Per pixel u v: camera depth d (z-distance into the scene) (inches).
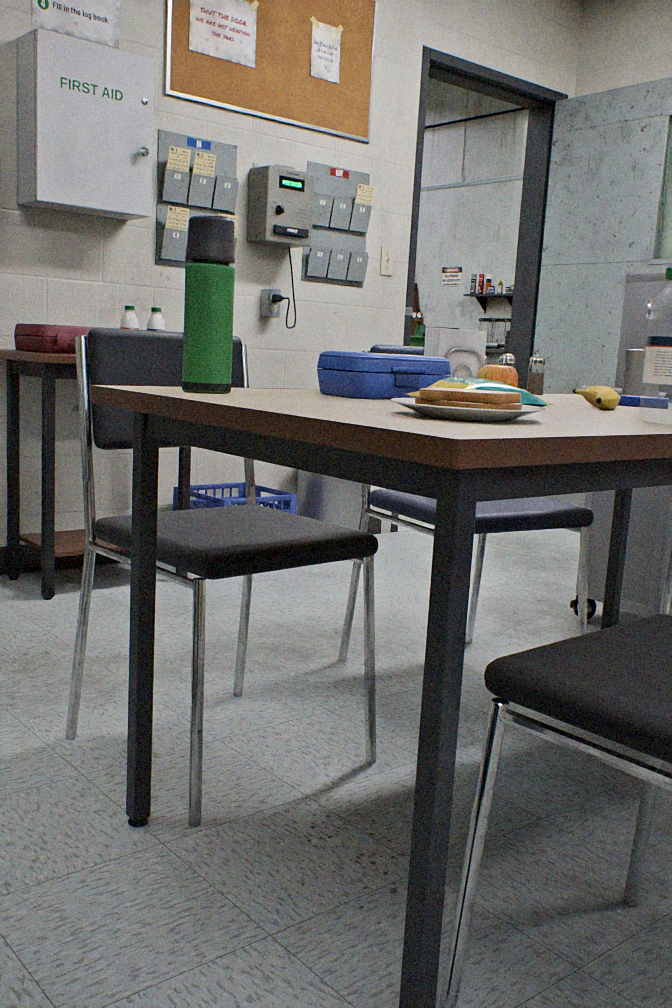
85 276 128.15
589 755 40.14
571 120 178.70
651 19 171.31
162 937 52.57
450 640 40.44
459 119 449.86
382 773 74.43
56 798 67.54
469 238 450.09
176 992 48.22
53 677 91.09
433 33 159.64
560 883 60.23
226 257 56.56
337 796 70.20
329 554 69.14
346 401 57.59
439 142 460.57
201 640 63.37
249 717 84.05
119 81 120.11
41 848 60.91
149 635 62.21
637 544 112.86
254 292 145.67
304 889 57.97
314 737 80.54
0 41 116.30
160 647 101.65
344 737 80.89
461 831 66.08
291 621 113.88
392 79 155.75
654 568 110.69
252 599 122.65
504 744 81.30
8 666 93.38
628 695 40.40
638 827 56.98
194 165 133.71
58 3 119.84
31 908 54.54
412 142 160.71
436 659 40.82
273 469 153.61
